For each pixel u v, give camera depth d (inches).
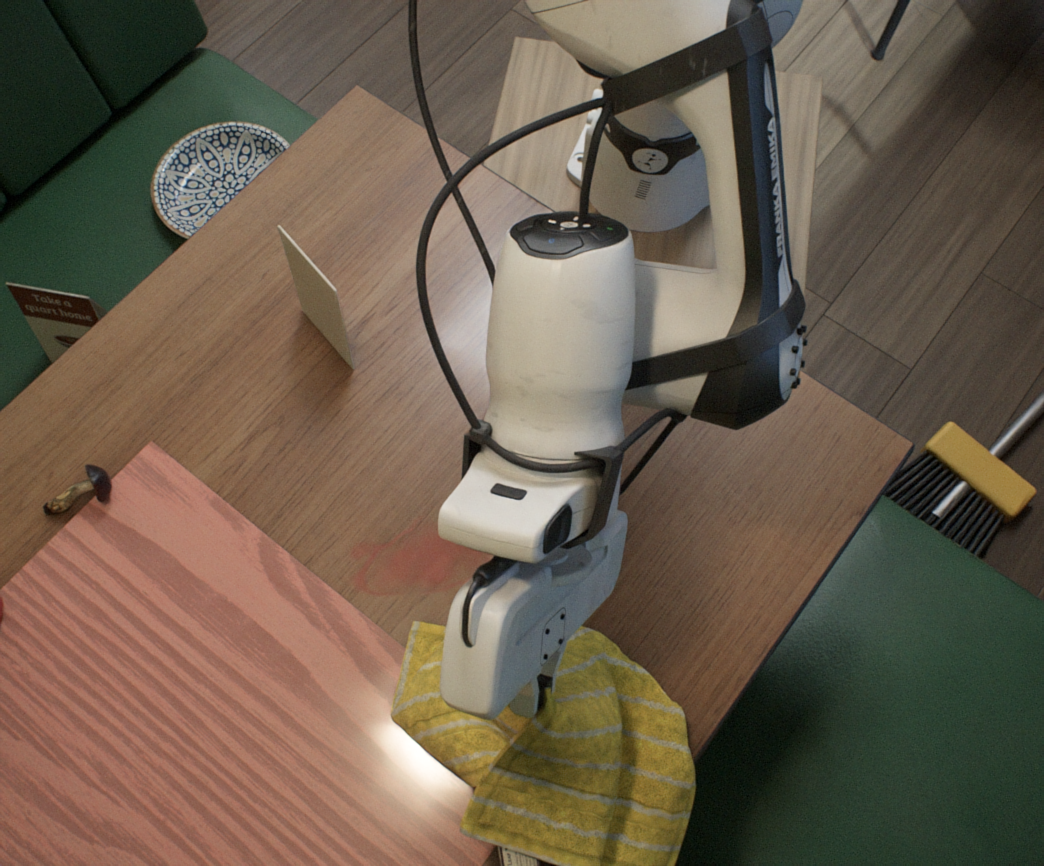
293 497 36.64
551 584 24.90
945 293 73.51
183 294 40.05
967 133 79.20
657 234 45.55
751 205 22.95
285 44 83.35
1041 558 65.62
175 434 37.66
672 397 25.55
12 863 31.82
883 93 80.85
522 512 22.57
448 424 37.74
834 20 83.92
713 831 42.45
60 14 51.59
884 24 83.71
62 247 54.12
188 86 58.52
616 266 22.50
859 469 36.90
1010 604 46.35
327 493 36.69
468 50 82.95
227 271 40.46
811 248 75.13
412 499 36.58
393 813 32.31
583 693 29.22
